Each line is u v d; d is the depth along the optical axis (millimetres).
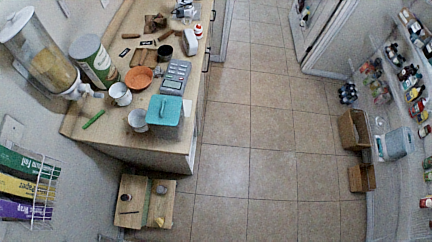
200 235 1386
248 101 1909
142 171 1568
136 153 926
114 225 1209
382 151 1221
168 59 895
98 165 994
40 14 468
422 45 844
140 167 1490
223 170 1612
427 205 683
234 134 1754
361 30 1431
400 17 989
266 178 1599
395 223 1052
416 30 848
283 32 2391
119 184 1283
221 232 1403
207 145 1697
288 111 1888
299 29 2147
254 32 2348
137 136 751
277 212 1483
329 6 1475
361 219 1453
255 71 2079
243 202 1508
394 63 1184
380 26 1319
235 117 1827
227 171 1610
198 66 914
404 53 1190
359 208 1499
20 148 470
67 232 697
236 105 1883
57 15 555
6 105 399
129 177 1236
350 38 1547
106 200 1097
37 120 549
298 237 1399
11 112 424
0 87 363
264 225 1437
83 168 853
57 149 665
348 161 1693
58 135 668
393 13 1025
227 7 1453
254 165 1643
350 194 1557
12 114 429
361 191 1427
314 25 1781
